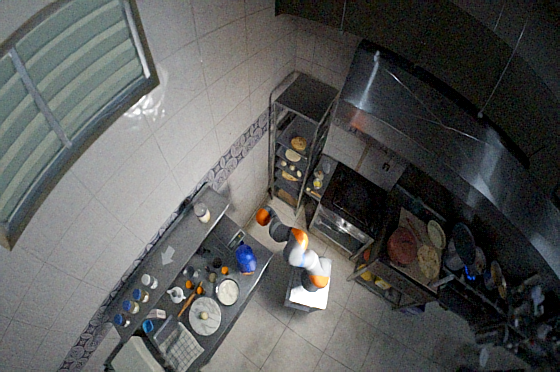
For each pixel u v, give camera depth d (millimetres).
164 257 1314
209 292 1651
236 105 1562
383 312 2139
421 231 1798
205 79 1158
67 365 728
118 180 890
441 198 1760
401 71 1073
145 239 1235
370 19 1021
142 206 1113
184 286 1672
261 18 1313
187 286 1601
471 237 1515
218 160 1672
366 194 2246
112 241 970
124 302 1007
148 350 1334
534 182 534
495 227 786
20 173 1638
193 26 896
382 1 892
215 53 1124
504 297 1113
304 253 1382
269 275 2548
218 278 1723
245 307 2156
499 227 755
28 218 477
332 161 2576
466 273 1561
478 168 819
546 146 387
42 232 539
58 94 1933
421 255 1647
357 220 2316
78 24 1761
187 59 972
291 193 2759
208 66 1128
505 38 548
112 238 964
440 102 953
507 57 462
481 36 549
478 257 1469
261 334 2135
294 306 2197
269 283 2489
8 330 320
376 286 2145
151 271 1252
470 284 1425
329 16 1192
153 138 1005
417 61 952
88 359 937
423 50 894
